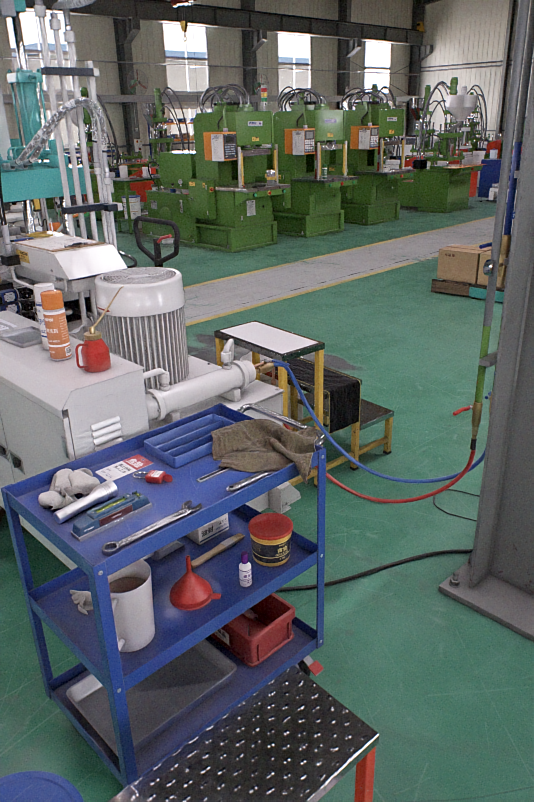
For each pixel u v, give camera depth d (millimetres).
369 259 8263
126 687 1494
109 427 1934
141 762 1691
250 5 21838
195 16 20364
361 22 26286
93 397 1868
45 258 2460
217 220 9098
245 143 8487
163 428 1930
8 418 2145
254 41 22273
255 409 2043
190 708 1819
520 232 1945
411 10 28192
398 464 3403
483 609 2360
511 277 1985
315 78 25406
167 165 9677
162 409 2167
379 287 6908
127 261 8515
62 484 1644
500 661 2167
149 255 3526
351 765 1305
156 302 2292
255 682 1921
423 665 2159
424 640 2261
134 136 20203
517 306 2070
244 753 1317
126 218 10621
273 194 8745
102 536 1490
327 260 8268
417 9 28118
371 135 10130
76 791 1408
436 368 4672
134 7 18920
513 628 2287
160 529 1510
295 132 9194
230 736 1354
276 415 1982
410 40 27721
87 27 18770
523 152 1847
